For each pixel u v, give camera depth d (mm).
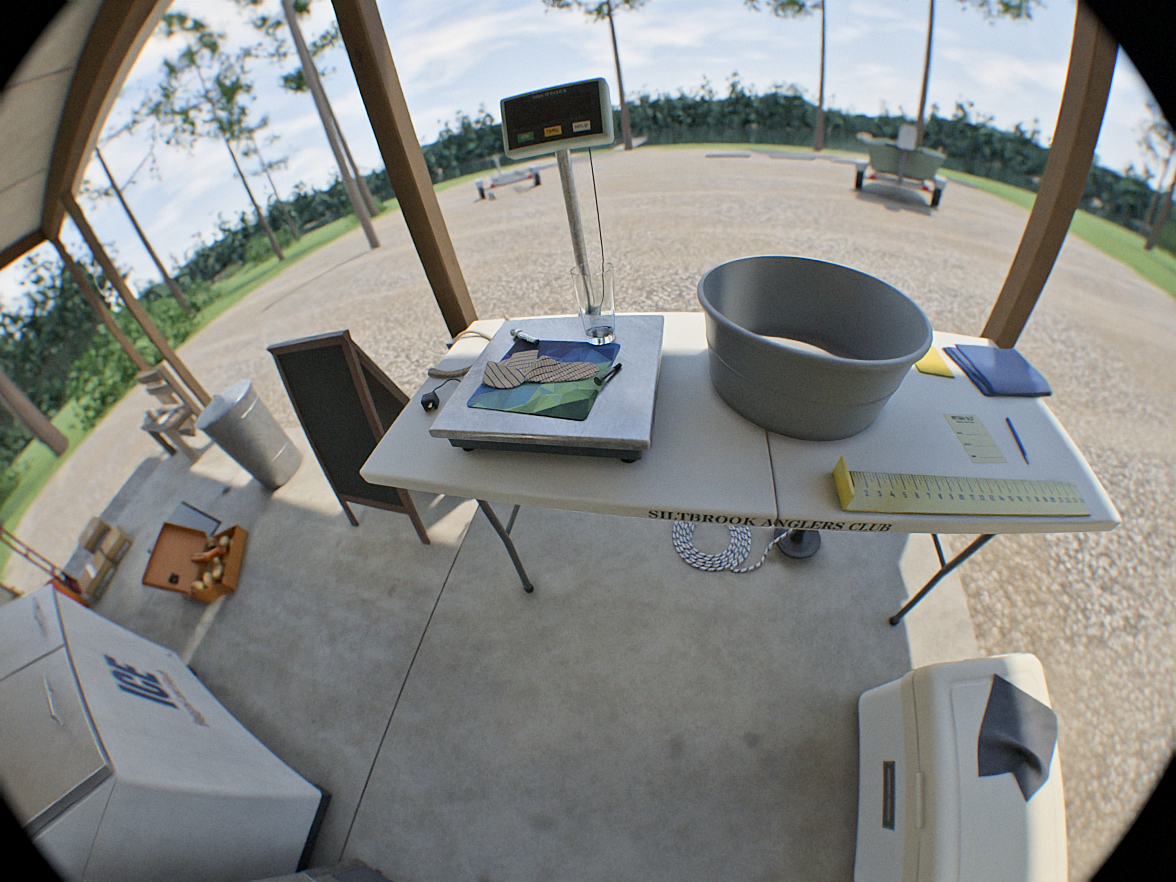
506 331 886
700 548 1263
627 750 853
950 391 609
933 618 865
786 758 741
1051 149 348
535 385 699
